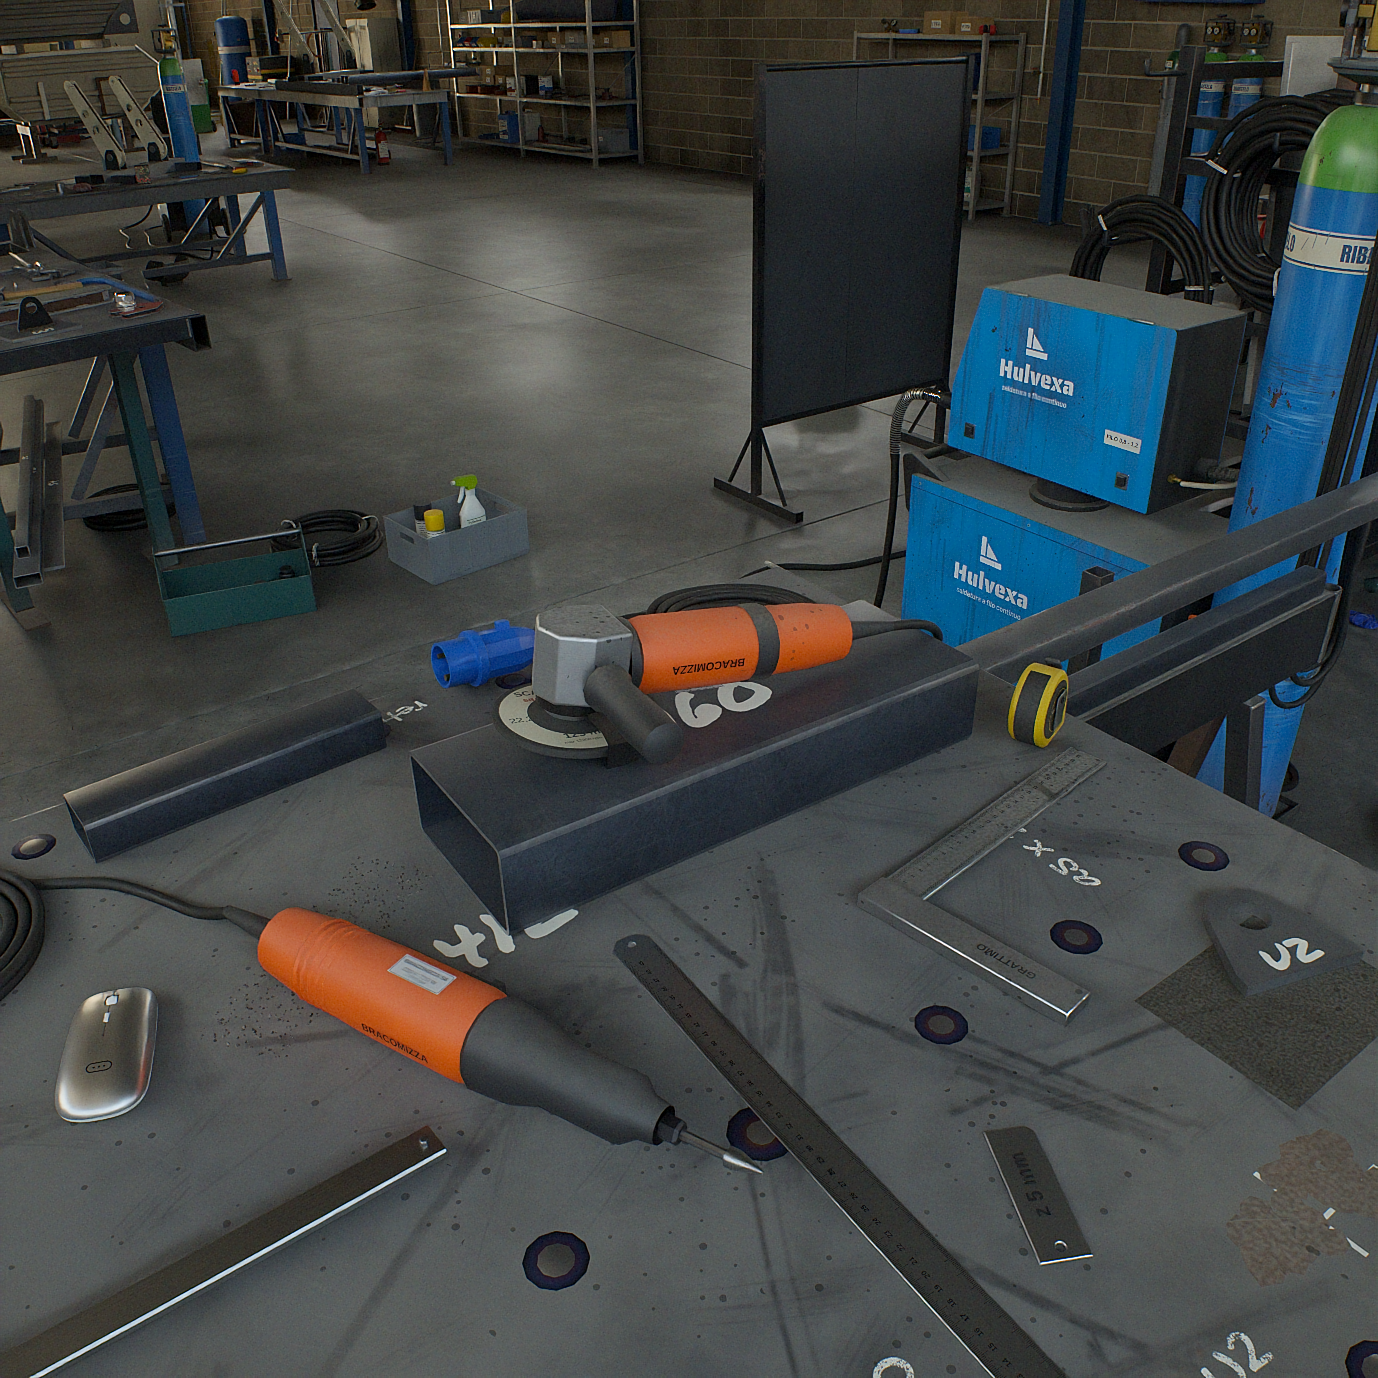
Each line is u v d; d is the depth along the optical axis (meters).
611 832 0.876
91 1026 0.764
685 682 0.943
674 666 0.926
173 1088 0.747
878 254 4.512
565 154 14.693
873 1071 0.752
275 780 1.022
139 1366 0.588
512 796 0.879
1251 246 3.590
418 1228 0.659
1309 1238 0.638
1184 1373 0.576
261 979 0.832
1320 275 2.063
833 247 4.371
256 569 4.012
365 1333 0.605
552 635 0.879
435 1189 0.681
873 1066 0.755
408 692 1.175
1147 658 1.594
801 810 0.995
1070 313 2.502
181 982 0.829
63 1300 0.619
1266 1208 0.656
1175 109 3.765
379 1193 0.667
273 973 0.804
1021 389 2.671
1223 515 4.281
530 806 0.868
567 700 0.898
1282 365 2.177
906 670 1.031
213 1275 0.617
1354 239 2.005
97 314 3.465
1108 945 0.846
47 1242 0.650
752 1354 0.593
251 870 0.937
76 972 0.839
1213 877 0.908
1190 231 3.744
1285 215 3.864
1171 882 0.904
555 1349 0.597
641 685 0.927
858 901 0.885
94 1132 0.716
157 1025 0.794
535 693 0.910
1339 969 0.818
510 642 1.174
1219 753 2.556
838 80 4.085
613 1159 0.698
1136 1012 0.789
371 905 0.899
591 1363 0.590
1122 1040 0.769
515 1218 0.664
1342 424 2.084
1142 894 0.893
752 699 0.993
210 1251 0.630
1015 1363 0.583
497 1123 0.722
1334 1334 0.590
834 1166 0.689
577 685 0.893
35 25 16.720
